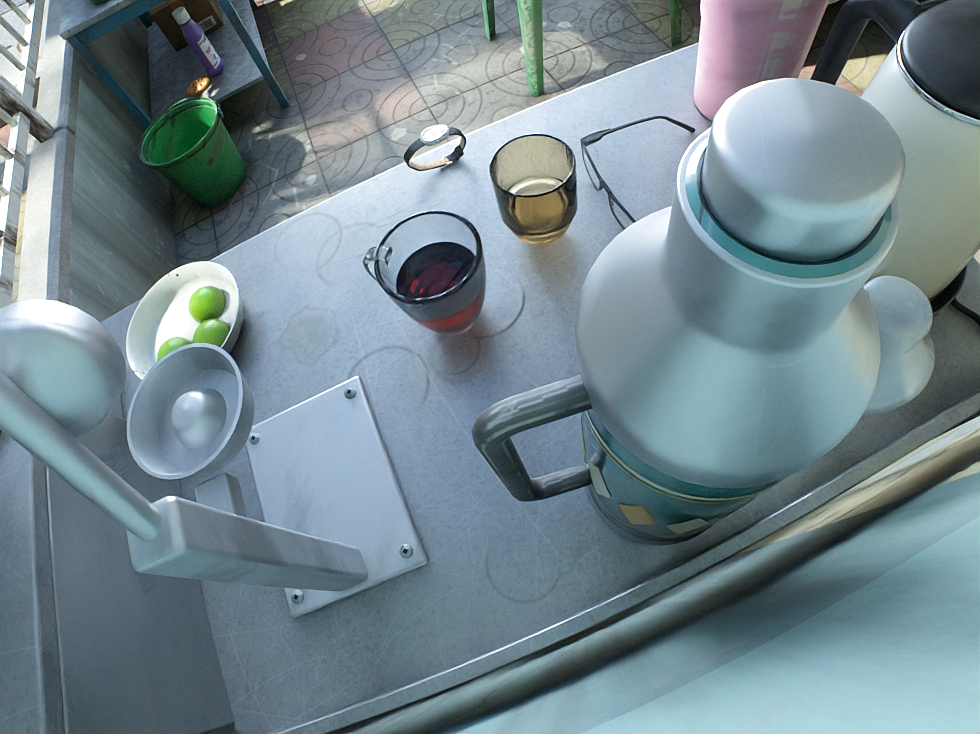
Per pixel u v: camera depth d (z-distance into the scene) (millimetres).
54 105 1338
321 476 479
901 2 331
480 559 437
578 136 595
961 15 296
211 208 1735
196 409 309
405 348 526
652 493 251
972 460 364
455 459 474
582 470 369
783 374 163
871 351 180
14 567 308
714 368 169
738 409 172
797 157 117
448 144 625
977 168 296
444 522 454
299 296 575
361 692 409
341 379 526
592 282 217
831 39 396
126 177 1528
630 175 561
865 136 116
